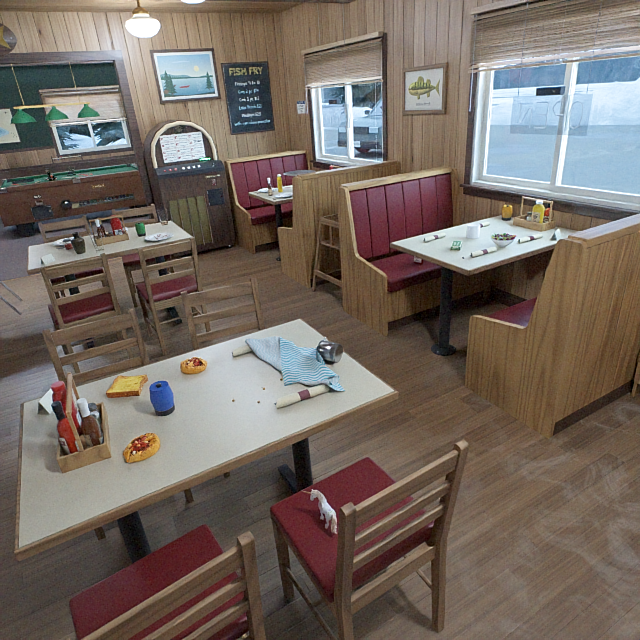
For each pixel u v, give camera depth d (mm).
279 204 5227
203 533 1520
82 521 1225
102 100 10079
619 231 2112
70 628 1734
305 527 1508
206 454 1424
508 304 3929
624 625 1608
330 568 1375
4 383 3375
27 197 7148
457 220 4140
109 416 1637
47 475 1390
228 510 2182
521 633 1608
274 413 1585
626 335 2498
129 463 1412
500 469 2293
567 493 2133
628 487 2139
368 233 3768
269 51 6031
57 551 2044
